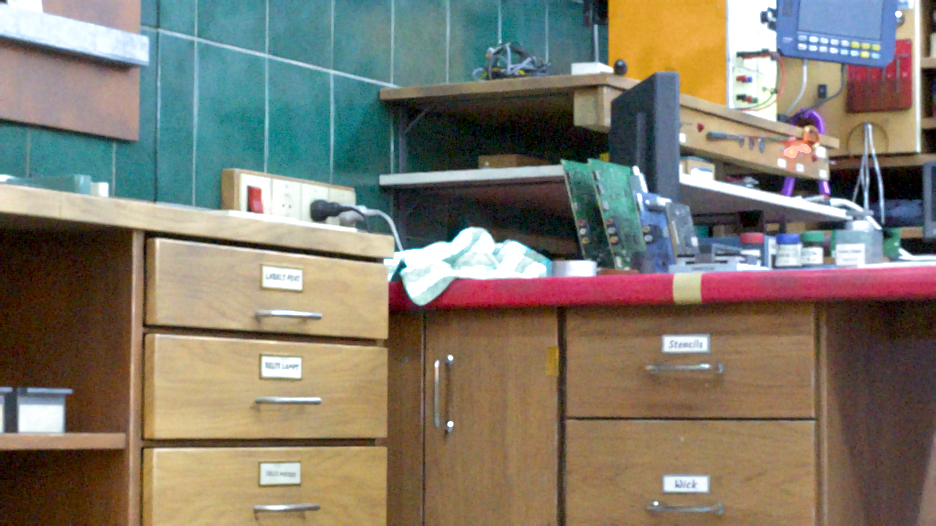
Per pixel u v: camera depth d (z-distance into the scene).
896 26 4.964
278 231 3.216
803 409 3.238
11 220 2.872
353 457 3.355
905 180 5.665
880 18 4.948
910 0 5.335
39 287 3.038
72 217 2.841
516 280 3.432
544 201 4.614
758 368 3.274
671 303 3.315
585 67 4.307
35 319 3.038
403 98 4.308
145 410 2.971
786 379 3.253
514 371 3.457
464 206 4.589
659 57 4.712
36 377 3.032
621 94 3.969
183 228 3.032
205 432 3.053
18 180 2.988
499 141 4.718
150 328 2.993
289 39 4.084
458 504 3.489
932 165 3.708
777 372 3.260
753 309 3.282
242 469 3.121
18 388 2.876
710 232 5.587
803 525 3.228
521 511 3.437
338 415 3.324
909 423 3.530
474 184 4.296
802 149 4.895
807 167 4.916
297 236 3.256
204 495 3.047
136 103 3.691
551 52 4.918
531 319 3.448
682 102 4.366
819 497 3.238
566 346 3.440
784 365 3.255
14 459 3.041
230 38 3.934
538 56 4.869
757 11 4.759
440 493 3.505
